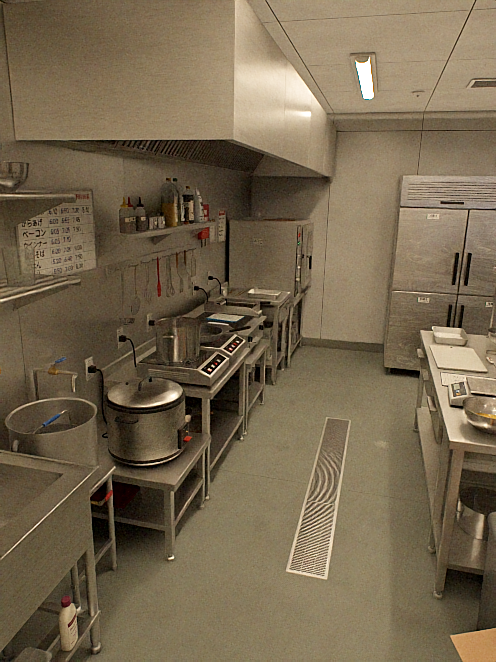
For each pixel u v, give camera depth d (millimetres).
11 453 1852
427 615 2171
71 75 1939
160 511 2512
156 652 1968
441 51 2967
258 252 4966
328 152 4791
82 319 2660
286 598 2245
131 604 2193
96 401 2871
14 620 1410
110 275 2866
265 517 2803
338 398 4467
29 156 2158
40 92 1988
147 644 2001
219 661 1936
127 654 1956
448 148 5106
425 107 4829
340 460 3426
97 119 1957
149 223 3021
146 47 1840
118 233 2735
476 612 2193
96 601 1901
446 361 2976
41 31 1925
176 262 3681
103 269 2820
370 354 5728
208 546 2563
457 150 5090
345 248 5617
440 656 1978
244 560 2471
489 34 2640
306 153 3512
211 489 3055
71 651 1757
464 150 5074
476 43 2798
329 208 5552
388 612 2182
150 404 2356
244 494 3012
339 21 2495
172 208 3303
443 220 4542
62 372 2222
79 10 1868
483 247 4515
